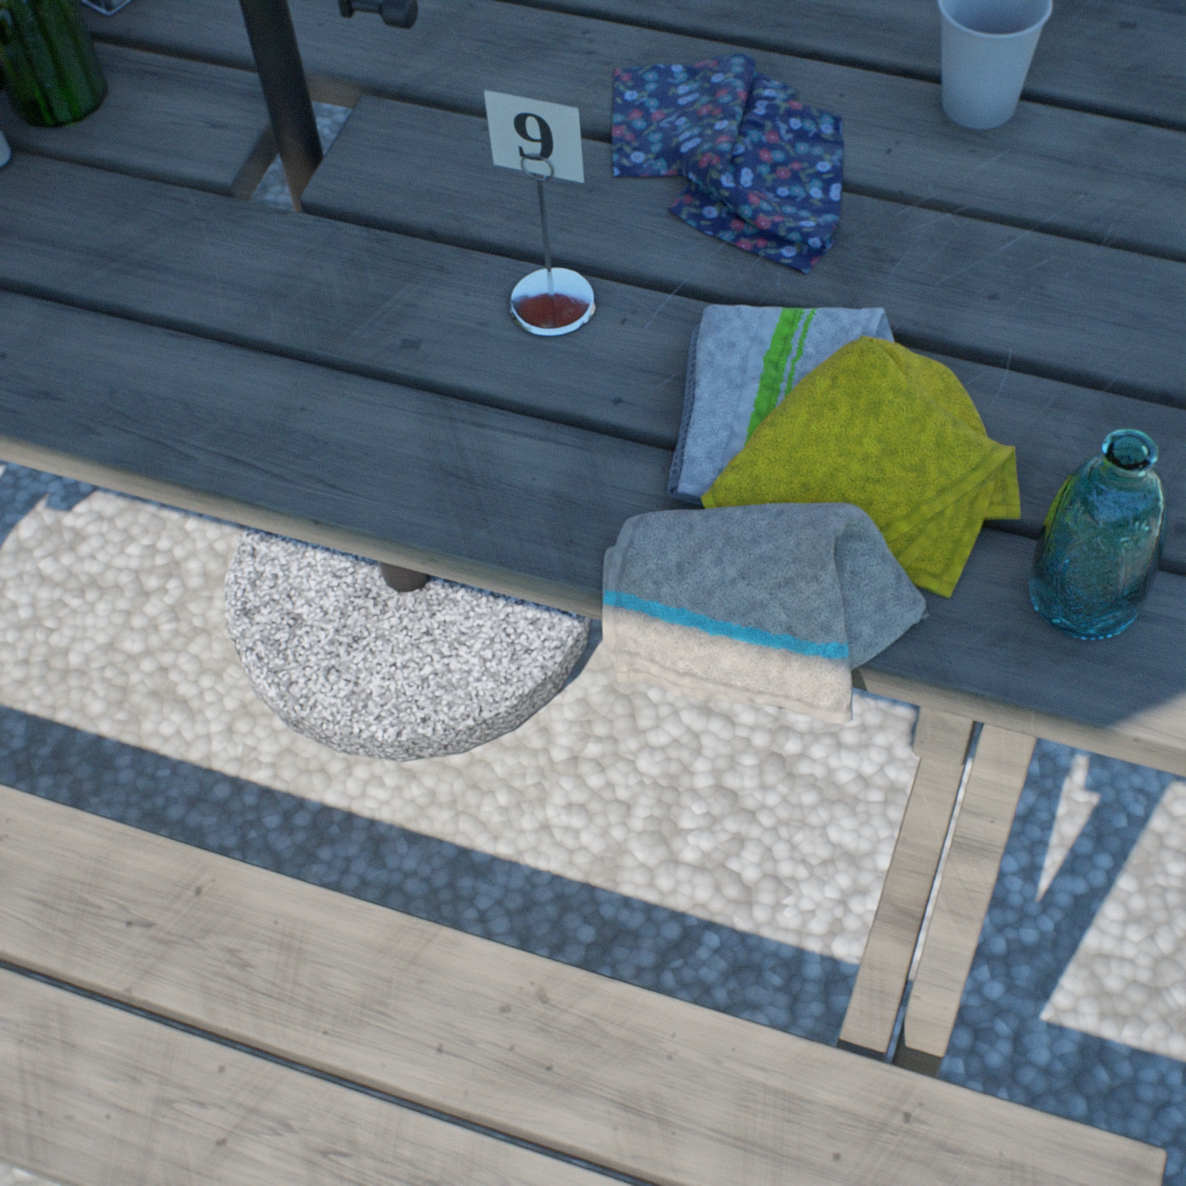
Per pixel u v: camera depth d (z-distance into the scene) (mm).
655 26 1615
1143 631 1230
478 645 2055
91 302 1464
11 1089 1404
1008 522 1293
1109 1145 1334
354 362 1408
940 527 1260
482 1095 1382
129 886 1495
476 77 1578
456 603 2089
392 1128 1371
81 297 1464
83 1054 1417
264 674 2050
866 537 1222
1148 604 1242
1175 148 1484
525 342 1404
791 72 1559
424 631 2070
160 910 1482
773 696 1238
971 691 1215
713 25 1599
